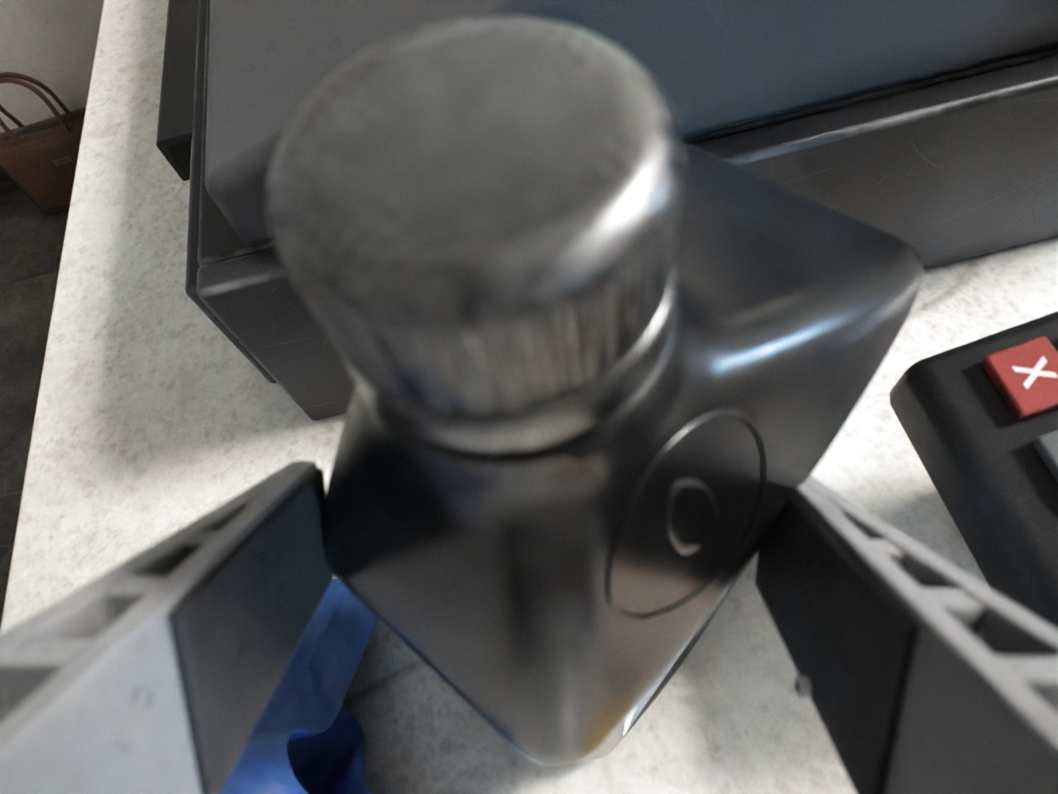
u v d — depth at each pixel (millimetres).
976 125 233
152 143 419
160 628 60
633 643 80
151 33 477
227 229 234
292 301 235
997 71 228
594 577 69
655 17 186
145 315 353
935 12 204
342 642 238
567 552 66
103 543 294
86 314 358
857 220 114
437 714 246
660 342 55
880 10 199
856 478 270
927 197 262
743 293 83
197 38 317
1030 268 306
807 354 83
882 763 65
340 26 205
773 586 96
